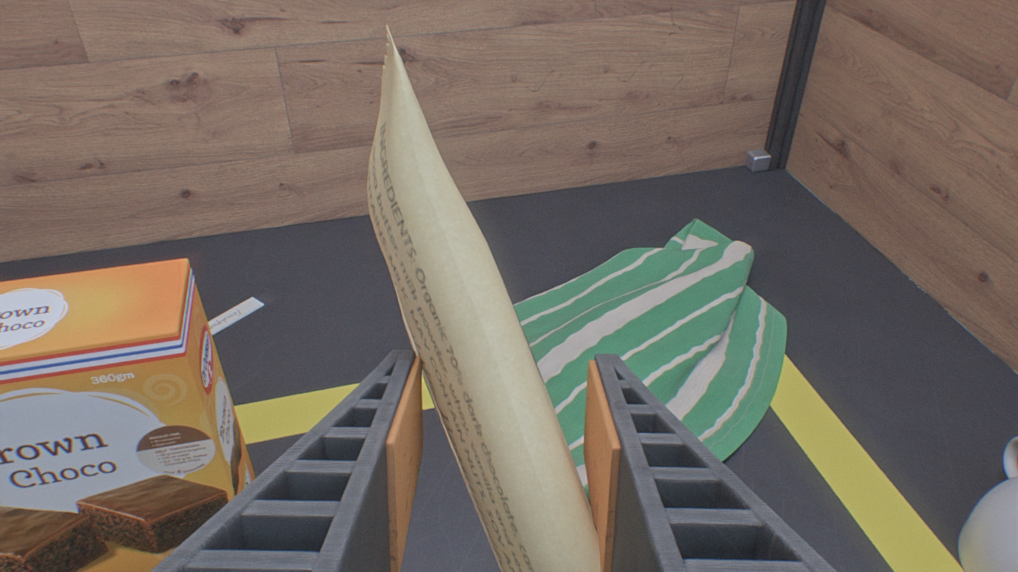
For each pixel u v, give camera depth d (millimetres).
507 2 679
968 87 589
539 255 712
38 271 695
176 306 361
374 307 652
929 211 646
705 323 594
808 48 759
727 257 641
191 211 722
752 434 537
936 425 543
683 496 91
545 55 717
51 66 620
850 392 569
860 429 540
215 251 719
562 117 759
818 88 765
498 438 109
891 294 663
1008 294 582
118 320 353
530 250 718
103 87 639
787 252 714
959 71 595
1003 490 444
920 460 518
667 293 608
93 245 718
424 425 545
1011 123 557
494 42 697
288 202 741
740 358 595
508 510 111
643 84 759
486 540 470
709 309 612
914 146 652
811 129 786
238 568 72
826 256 708
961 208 613
